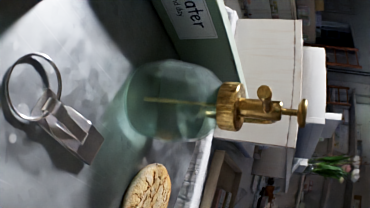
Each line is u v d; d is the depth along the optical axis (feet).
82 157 0.486
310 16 8.400
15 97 0.366
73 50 0.483
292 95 1.722
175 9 0.697
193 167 1.749
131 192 0.672
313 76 1.780
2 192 0.337
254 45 2.027
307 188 9.808
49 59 0.407
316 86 1.737
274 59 1.897
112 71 0.602
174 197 0.967
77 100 0.510
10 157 0.357
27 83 0.388
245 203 3.590
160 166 0.802
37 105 0.411
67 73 0.477
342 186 9.555
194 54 0.850
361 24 12.302
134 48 0.669
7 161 0.351
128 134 0.681
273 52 1.925
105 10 0.549
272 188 5.876
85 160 0.497
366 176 9.208
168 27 0.775
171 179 0.930
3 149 0.343
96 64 0.550
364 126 10.627
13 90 0.360
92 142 0.512
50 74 0.437
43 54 0.395
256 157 3.399
